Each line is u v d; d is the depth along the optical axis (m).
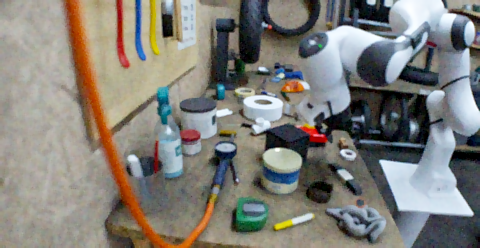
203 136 0.847
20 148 0.278
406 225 0.934
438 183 0.828
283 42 2.605
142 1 0.546
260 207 0.507
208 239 0.471
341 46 0.505
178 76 0.866
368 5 1.884
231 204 0.567
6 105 0.250
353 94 2.746
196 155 0.751
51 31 0.311
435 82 2.115
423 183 0.862
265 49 2.658
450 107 0.716
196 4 0.973
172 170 0.629
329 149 0.810
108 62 0.452
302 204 0.571
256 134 0.891
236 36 2.409
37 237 0.302
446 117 0.750
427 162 0.846
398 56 0.432
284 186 0.592
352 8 2.229
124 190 0.249
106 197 0.502
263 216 0.488
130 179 0.486
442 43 0.600
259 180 0.653
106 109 0.463
